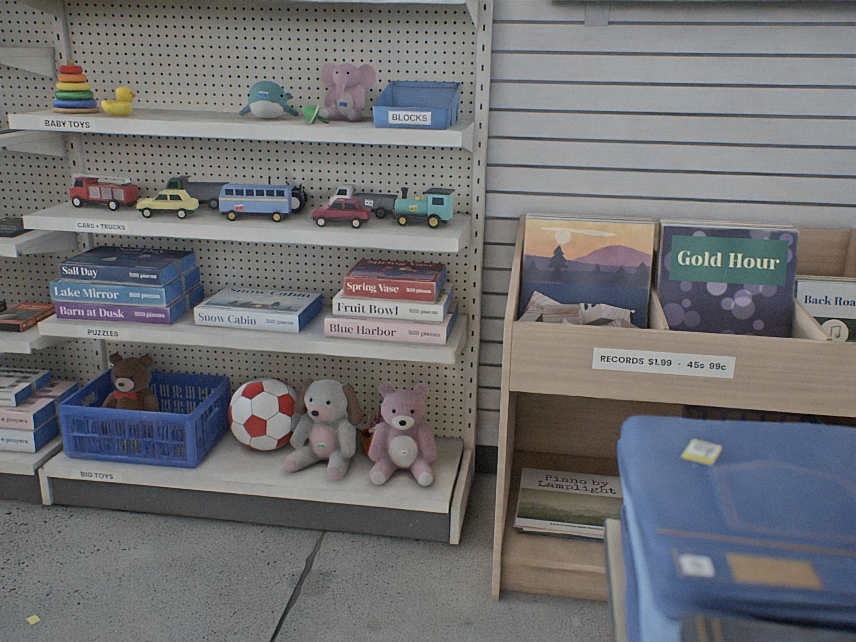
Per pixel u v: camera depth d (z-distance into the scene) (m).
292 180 2.463
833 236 2.302
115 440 2.433
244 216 2.319
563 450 2.621
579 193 2.396
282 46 2.347
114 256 2.435
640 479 0.844
